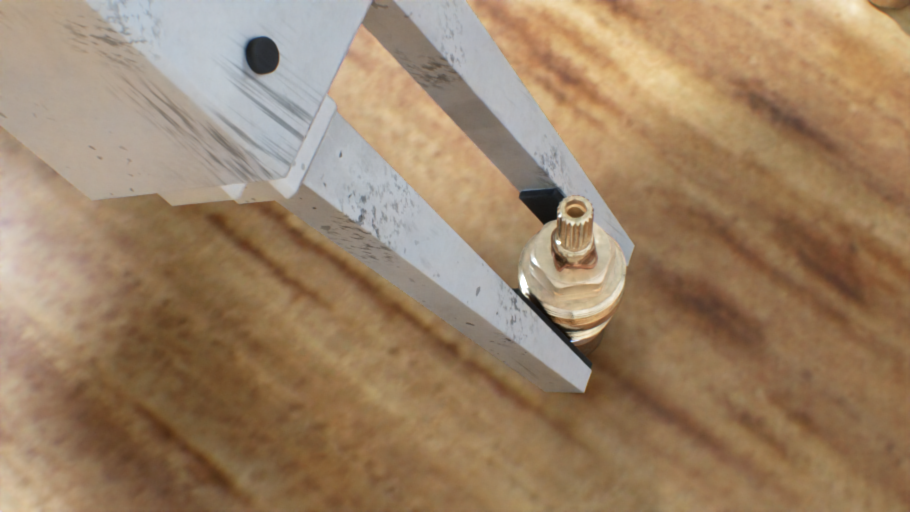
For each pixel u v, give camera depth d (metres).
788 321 0.354
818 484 0.333
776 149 0.379
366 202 0.282
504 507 0.334
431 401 0.348
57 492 0.339
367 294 0.363
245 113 0.233
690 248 0.366
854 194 0.372
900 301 0.356
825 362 0.349
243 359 0.355
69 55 0.228
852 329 0.353
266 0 0.237
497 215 0.373
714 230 0.368
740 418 0.342
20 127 0.256
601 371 0.350
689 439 0.340
